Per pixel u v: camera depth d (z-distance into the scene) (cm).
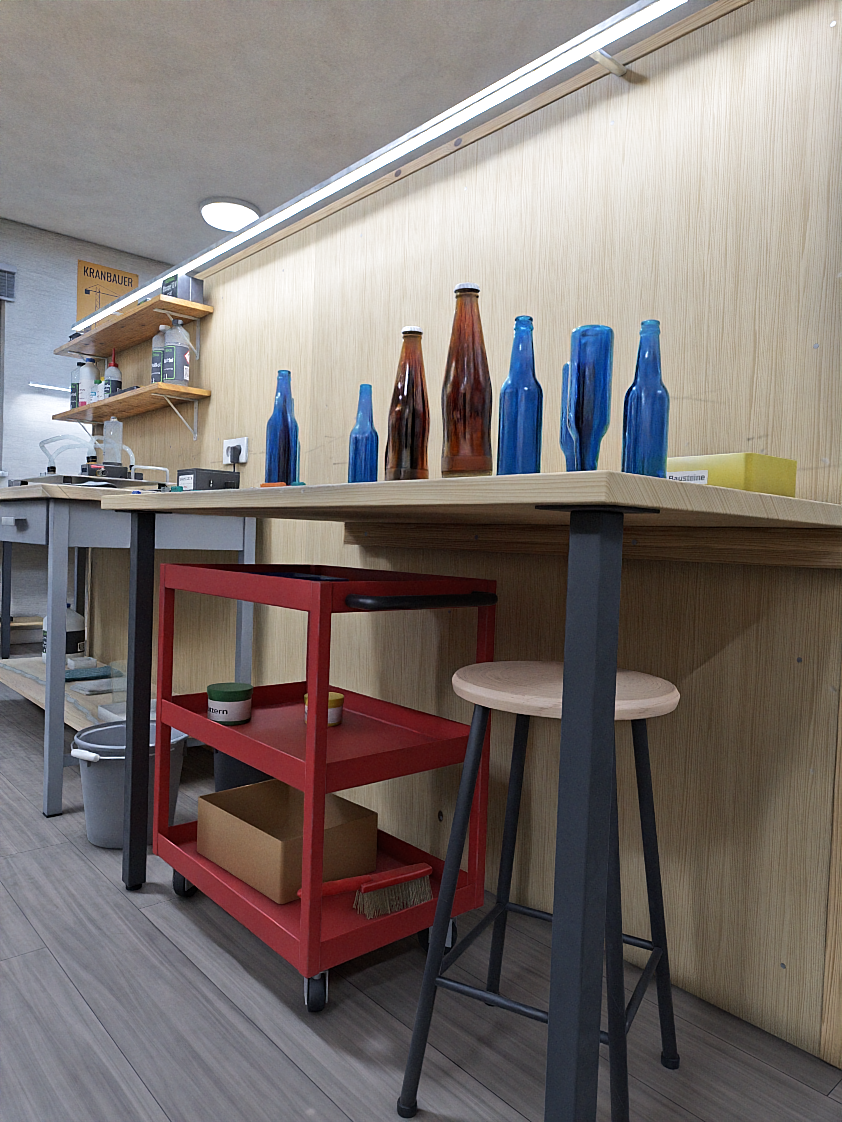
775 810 126.2
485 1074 114.3
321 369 225.7
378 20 291.6
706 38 136.1
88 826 192.5
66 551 208.0
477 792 144.5
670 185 141.2
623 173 148.8
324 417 224.4
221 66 324.0
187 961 141.4
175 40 308.0
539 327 164.2
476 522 159.0
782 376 125.8
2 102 357.9
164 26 299.6
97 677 310.9
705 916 135.1
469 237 180.1
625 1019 94.0
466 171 181.0
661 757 141.8
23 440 508.0
